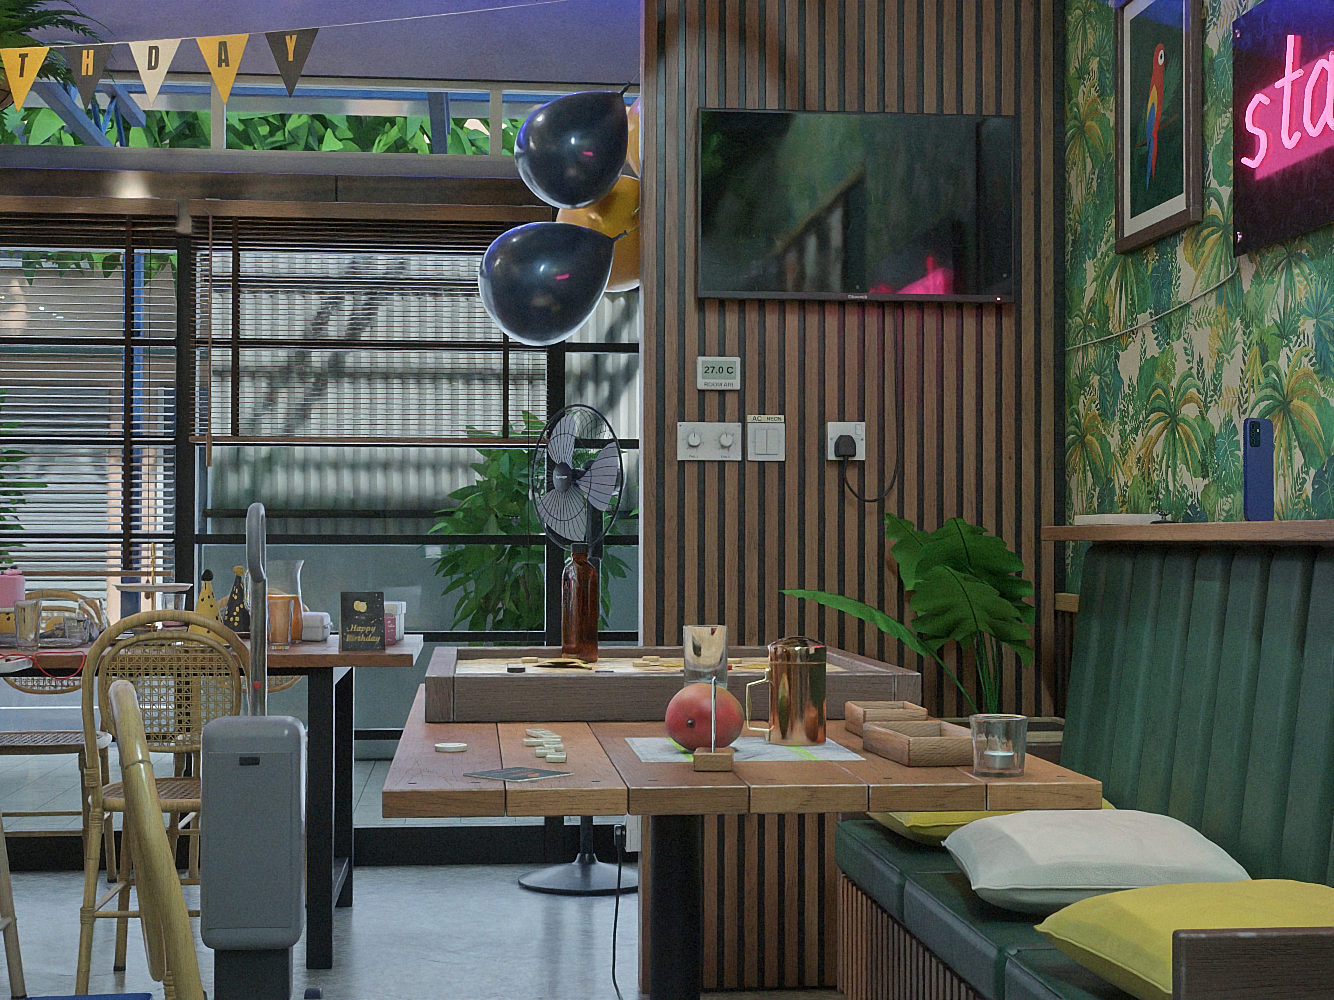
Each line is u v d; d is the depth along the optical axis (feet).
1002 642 14.202
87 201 18.809
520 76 19.636
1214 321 11.418
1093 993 7.772
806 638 8.120
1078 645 12.651
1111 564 12.206
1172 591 11.094
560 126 13.808
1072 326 14.120
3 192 18.931
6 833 16.912
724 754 7.162
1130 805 11.389
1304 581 9.426
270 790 12.253
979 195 14.040
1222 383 11.293
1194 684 10.587
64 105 22.864
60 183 18.988
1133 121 12.697
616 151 13.975
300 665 14.548
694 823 9.137
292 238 19.150
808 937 14.006
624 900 17.485
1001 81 14.294
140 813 5.981
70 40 19.186
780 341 14.117
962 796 6.858
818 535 14.118
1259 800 9.558
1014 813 10.140
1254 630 9.926
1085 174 13.835
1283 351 10.445
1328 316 9.898
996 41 14.327
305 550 28.576
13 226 18.934
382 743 28.636
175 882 5.978
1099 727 12.041
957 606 13.081
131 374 18.997
